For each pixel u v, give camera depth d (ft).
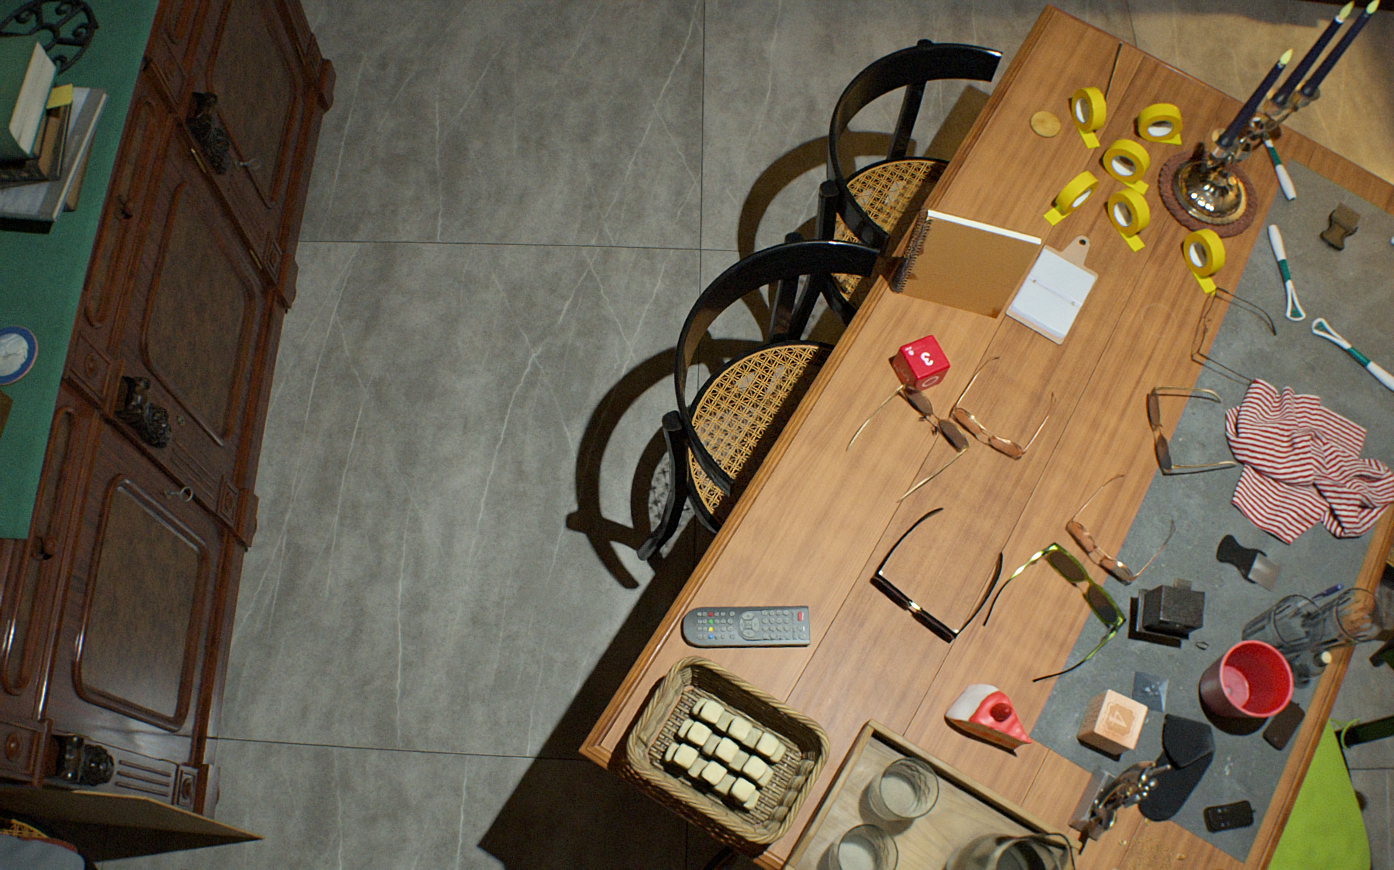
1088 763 4.858
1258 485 5.307
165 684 6.520
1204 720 4.915
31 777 4.851
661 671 5.030
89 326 5.422
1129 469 5.352
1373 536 5.219
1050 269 5.713
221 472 7.309
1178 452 5.379
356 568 7.775
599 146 9.000
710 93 9.186
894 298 5.686
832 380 5.526
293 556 7.808
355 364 8.327
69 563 5.259
